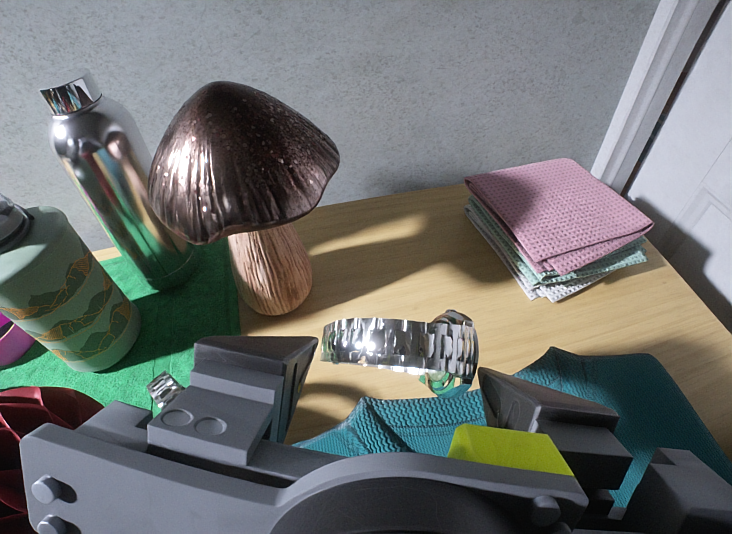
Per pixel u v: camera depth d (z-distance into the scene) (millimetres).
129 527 67
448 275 382
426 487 58
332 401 298
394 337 127
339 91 386
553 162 424
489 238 412
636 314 343
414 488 58
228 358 97
